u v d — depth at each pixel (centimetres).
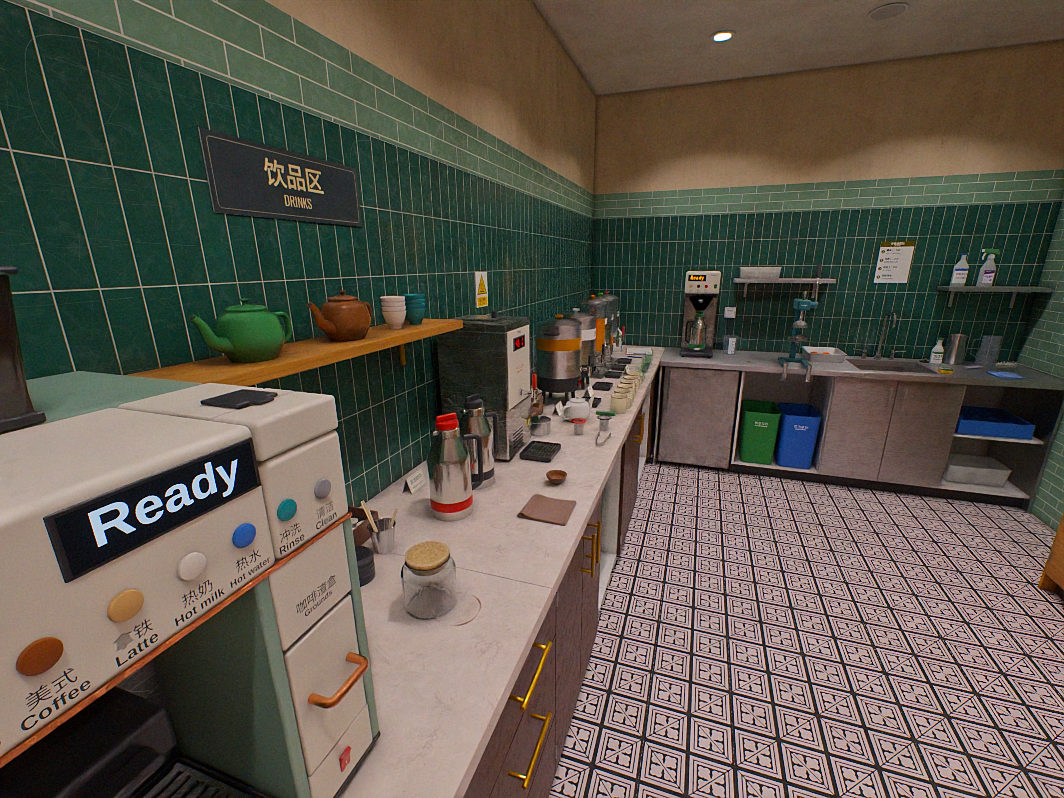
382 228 148.2
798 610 230.5
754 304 391.6
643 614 228.7
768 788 152.9
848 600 237.0
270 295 112.0
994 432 318.1
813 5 253.6
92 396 59.5
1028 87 305.8
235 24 99.2
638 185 396.7
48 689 34.5
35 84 70.5
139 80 83.0
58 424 49.1
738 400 362.5
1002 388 352.0
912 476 334.7
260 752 59.8
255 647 53.8
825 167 351.9
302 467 55.5
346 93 130.1
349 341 119.3
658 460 405.5
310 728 60.5
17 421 47.8
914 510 321.5
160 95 86.3
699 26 275.4
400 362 163.1
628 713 178.6
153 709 49.7
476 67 197.1
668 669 197.7
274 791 61.3
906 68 322.5
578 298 388.9
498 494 156.8
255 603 51.5
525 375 189.8
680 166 382.8
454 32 178.9
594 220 415.1
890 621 223.0
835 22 271.9
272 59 108.0
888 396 326.2
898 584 248.4
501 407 175.3
